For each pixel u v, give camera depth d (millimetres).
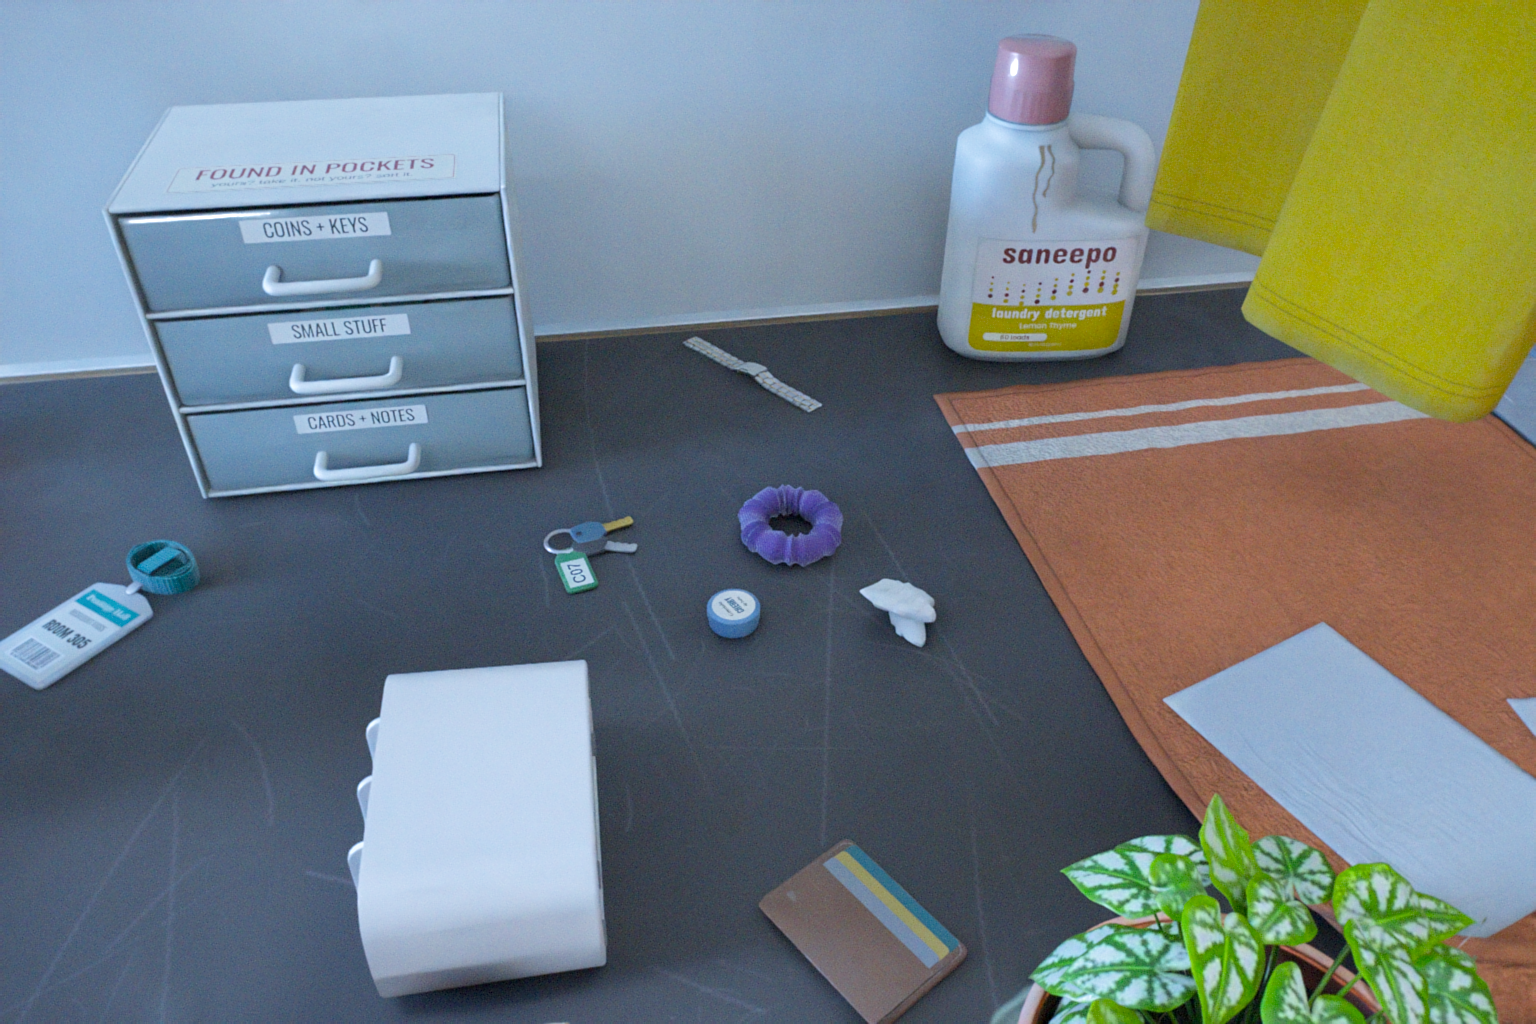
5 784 724
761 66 1082
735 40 1064
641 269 1182
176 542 888
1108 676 809
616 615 855
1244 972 387
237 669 805
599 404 1080
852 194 1176
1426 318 562
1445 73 511
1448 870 687
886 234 1210
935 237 1223
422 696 665
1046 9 1101
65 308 1095
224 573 884
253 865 681
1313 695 797
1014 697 797
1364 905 422
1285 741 763
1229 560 913
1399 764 750
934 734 770
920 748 760
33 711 772
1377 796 729
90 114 999
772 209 1170
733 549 917
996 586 888
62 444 1014
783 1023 611
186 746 751
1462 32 500
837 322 1212
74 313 1099
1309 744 762
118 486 968
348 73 1019
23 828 699
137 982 623
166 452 1008
